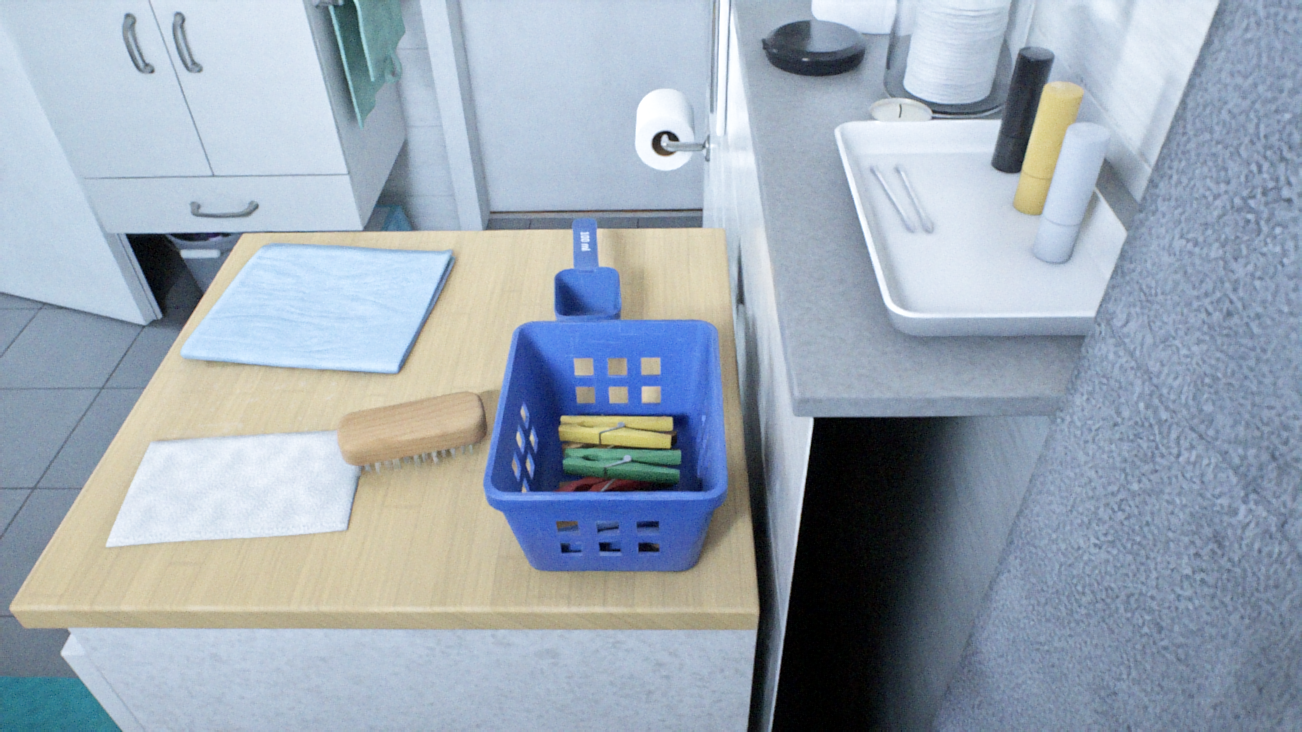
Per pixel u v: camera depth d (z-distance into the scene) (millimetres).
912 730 1008
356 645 560
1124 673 316
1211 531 265
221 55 1744
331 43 1814
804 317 442
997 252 470
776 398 541
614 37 2269
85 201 2016
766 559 604
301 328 716
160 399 670
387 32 1927
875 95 622
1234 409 249
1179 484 275
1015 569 383
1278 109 218
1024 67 491
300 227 1994
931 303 440
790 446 479
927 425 942
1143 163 509
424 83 2246
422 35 2168
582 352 600
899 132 550
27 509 1815
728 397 657
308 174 1916
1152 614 297
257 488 600
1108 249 461
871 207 506
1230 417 251
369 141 2041
